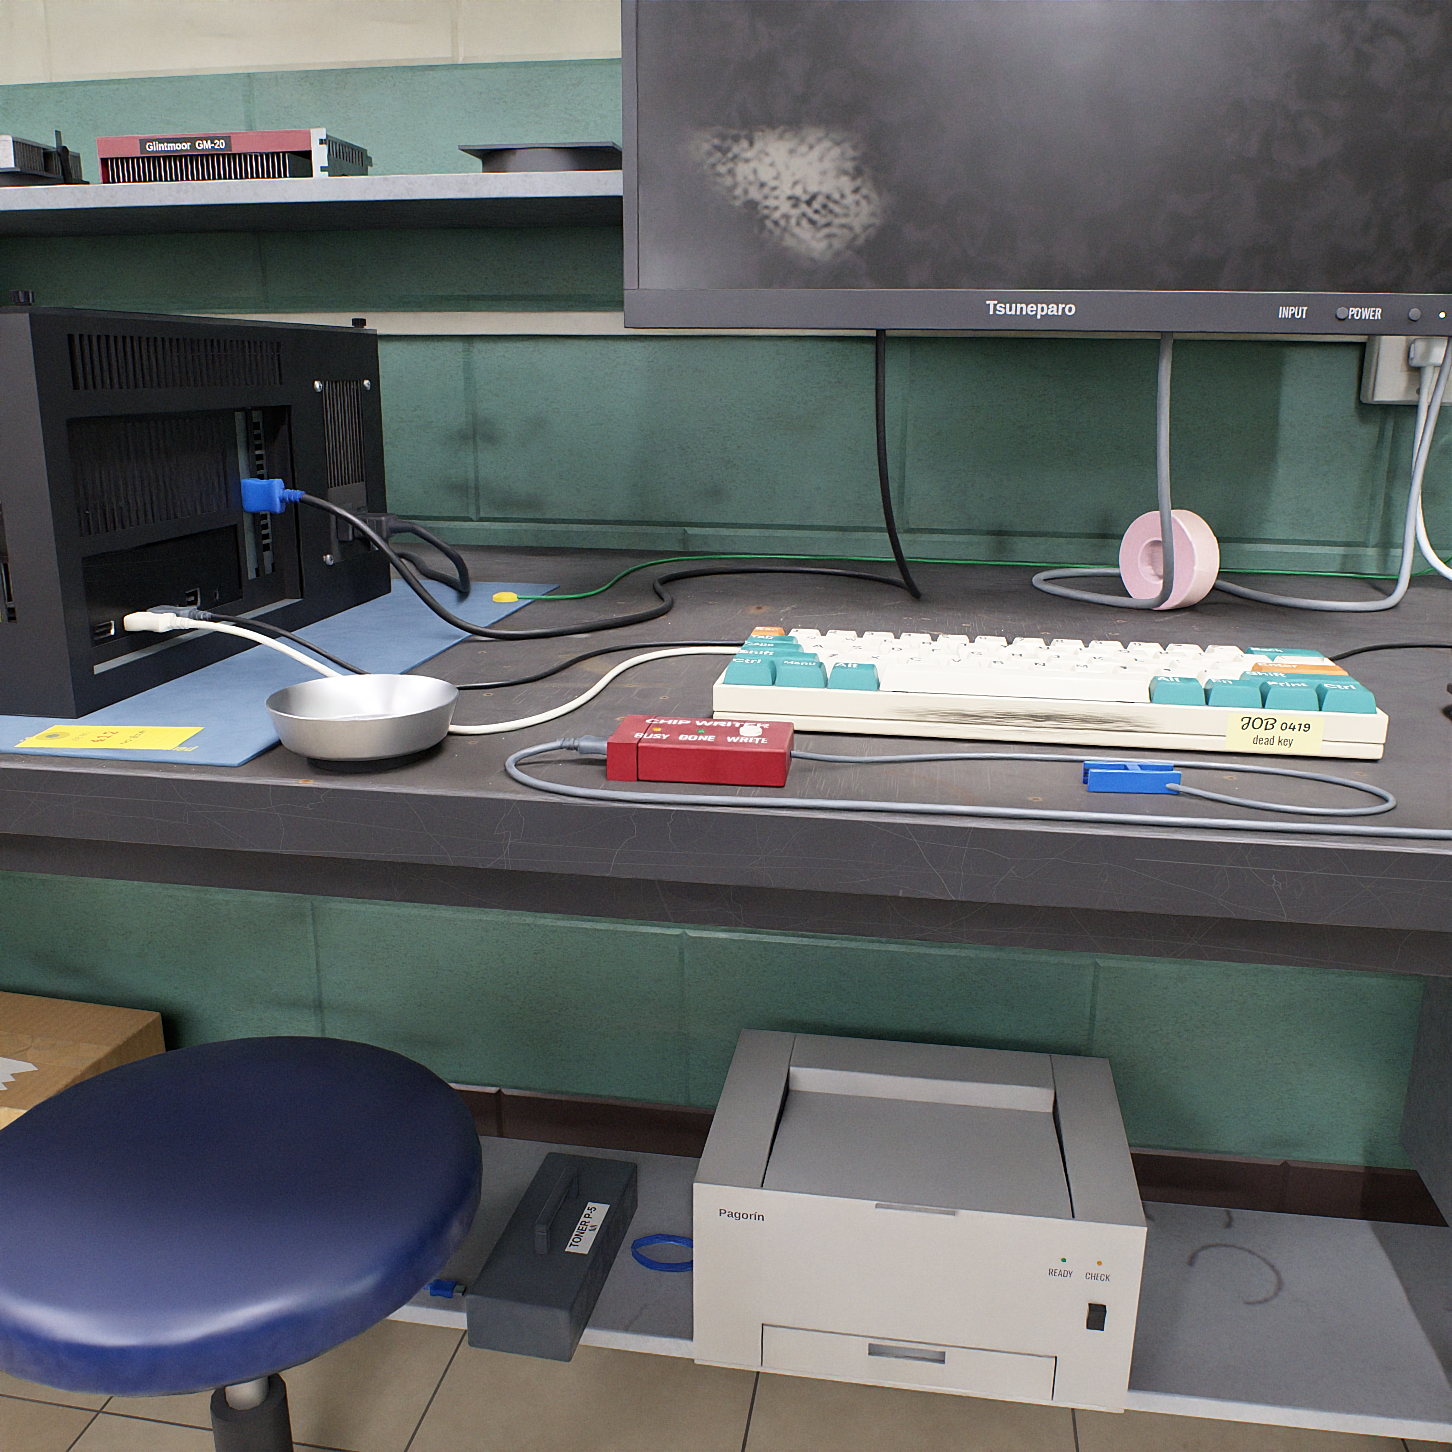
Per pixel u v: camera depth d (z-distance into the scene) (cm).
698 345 115.6
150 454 67.0
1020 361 111.6
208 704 63.2
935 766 55.0
